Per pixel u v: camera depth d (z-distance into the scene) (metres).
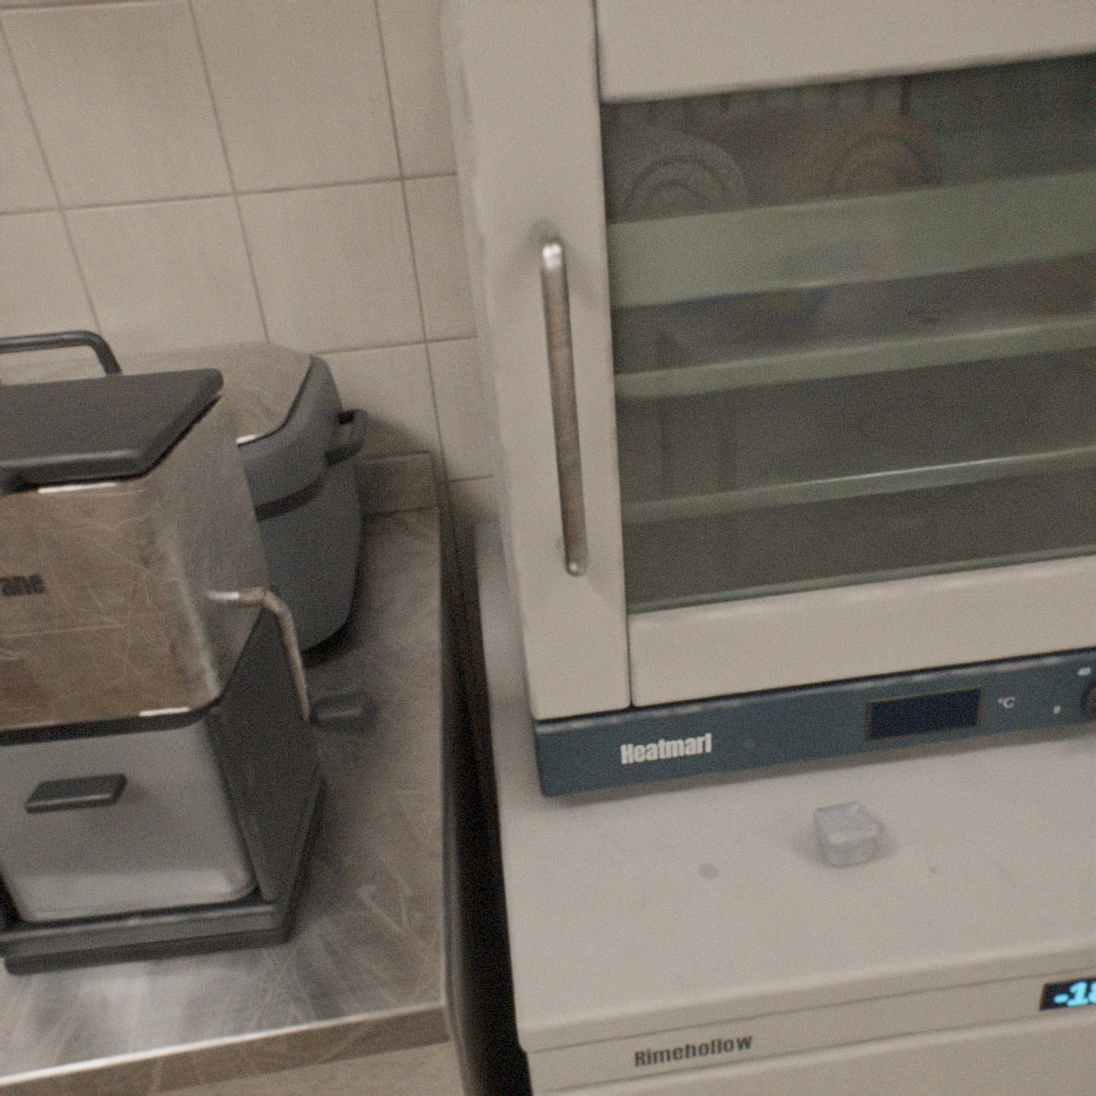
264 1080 0.491
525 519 0.495
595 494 0.493
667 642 0.540
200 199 0.845
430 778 0.601
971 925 0.496
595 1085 0.497
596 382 0.466
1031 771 0.593
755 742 0.581
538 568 0.509
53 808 0.429
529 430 0.473
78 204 0.836
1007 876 0.522
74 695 0.416
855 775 0.602
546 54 0.399
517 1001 0.478
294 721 0.540
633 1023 0.471
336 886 0.527
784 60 0.411
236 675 0.454
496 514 1.017
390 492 0.972
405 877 0.529
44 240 0.846
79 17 0.777
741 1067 0.502
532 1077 0.484
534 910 0.526
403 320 0.913
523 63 0.400
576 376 0.463
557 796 0.606
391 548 0.906
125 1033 0.457
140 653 0.408
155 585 0.394
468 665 1.099
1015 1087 0.533
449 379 0.944
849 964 0.480
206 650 0.419
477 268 0.509
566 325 0.411
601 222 0.433
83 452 0.369
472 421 0.967
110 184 0.832
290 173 0.844
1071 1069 0.531
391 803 0.584
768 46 0.408
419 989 0.463
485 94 0.403
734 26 0.403
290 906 0.505
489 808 1.199
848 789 0.591
